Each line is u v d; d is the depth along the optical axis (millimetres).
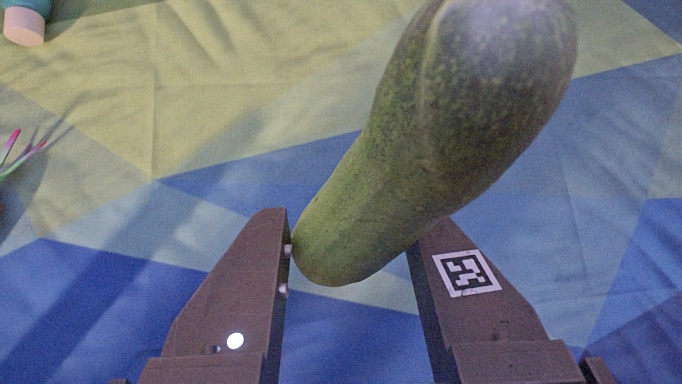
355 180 113
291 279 298
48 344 266
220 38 342
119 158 304
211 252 296
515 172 347
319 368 285
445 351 113
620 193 356
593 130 369
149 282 285
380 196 107
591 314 323
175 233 296
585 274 331
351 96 345
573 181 352
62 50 321
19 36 300
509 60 60
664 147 375
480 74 62
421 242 147
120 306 278
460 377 100
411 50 70
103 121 310
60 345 267
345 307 298
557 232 337
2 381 257
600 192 353
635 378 314
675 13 422
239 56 340
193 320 122
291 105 335
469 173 82
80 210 291
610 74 389
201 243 296
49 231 284
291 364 283
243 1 355
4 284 272
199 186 307
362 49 358
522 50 59
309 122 333
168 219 298
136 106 317
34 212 286
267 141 324
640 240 346
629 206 353
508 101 64
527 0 60
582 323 320
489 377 99
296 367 283
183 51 334
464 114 67
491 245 326
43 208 288
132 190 300
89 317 274
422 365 295
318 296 298
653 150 372
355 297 301
